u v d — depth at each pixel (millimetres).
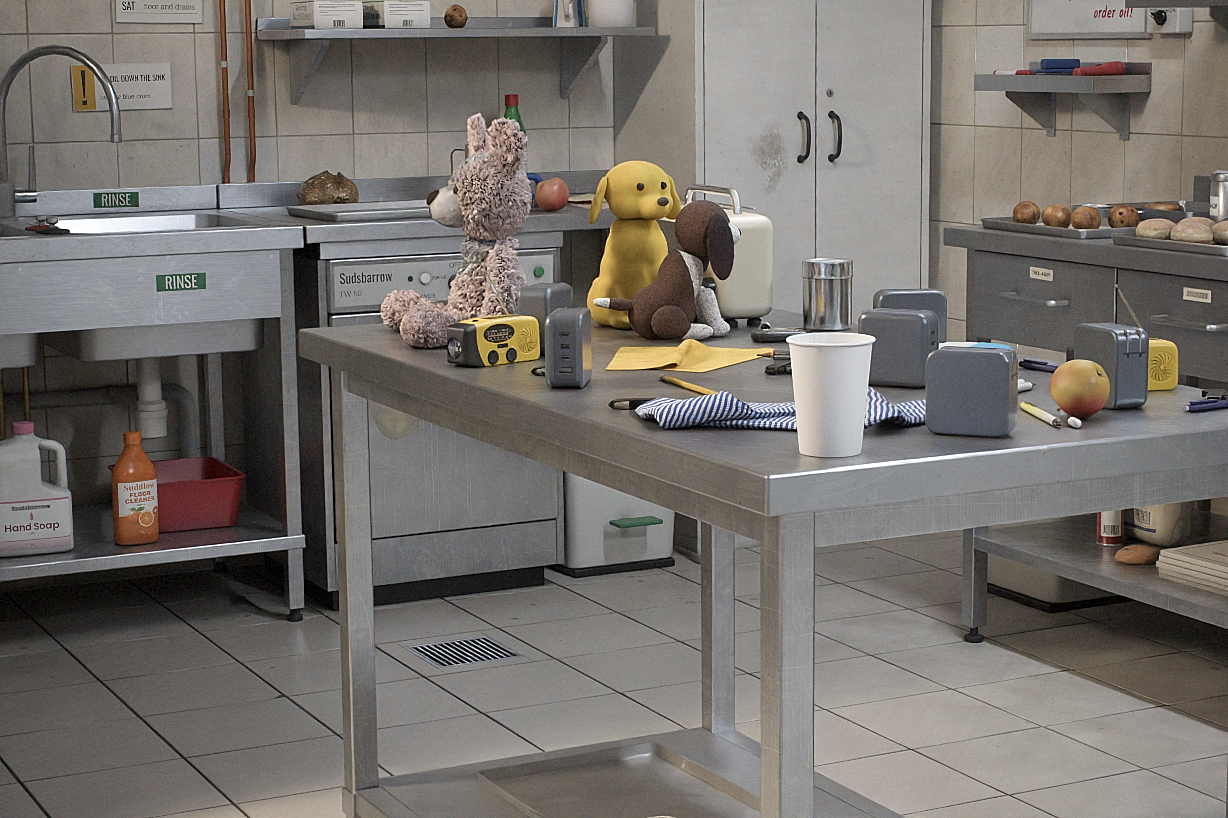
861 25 5971
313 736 4432
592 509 5706
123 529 5176
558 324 2679
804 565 2222
